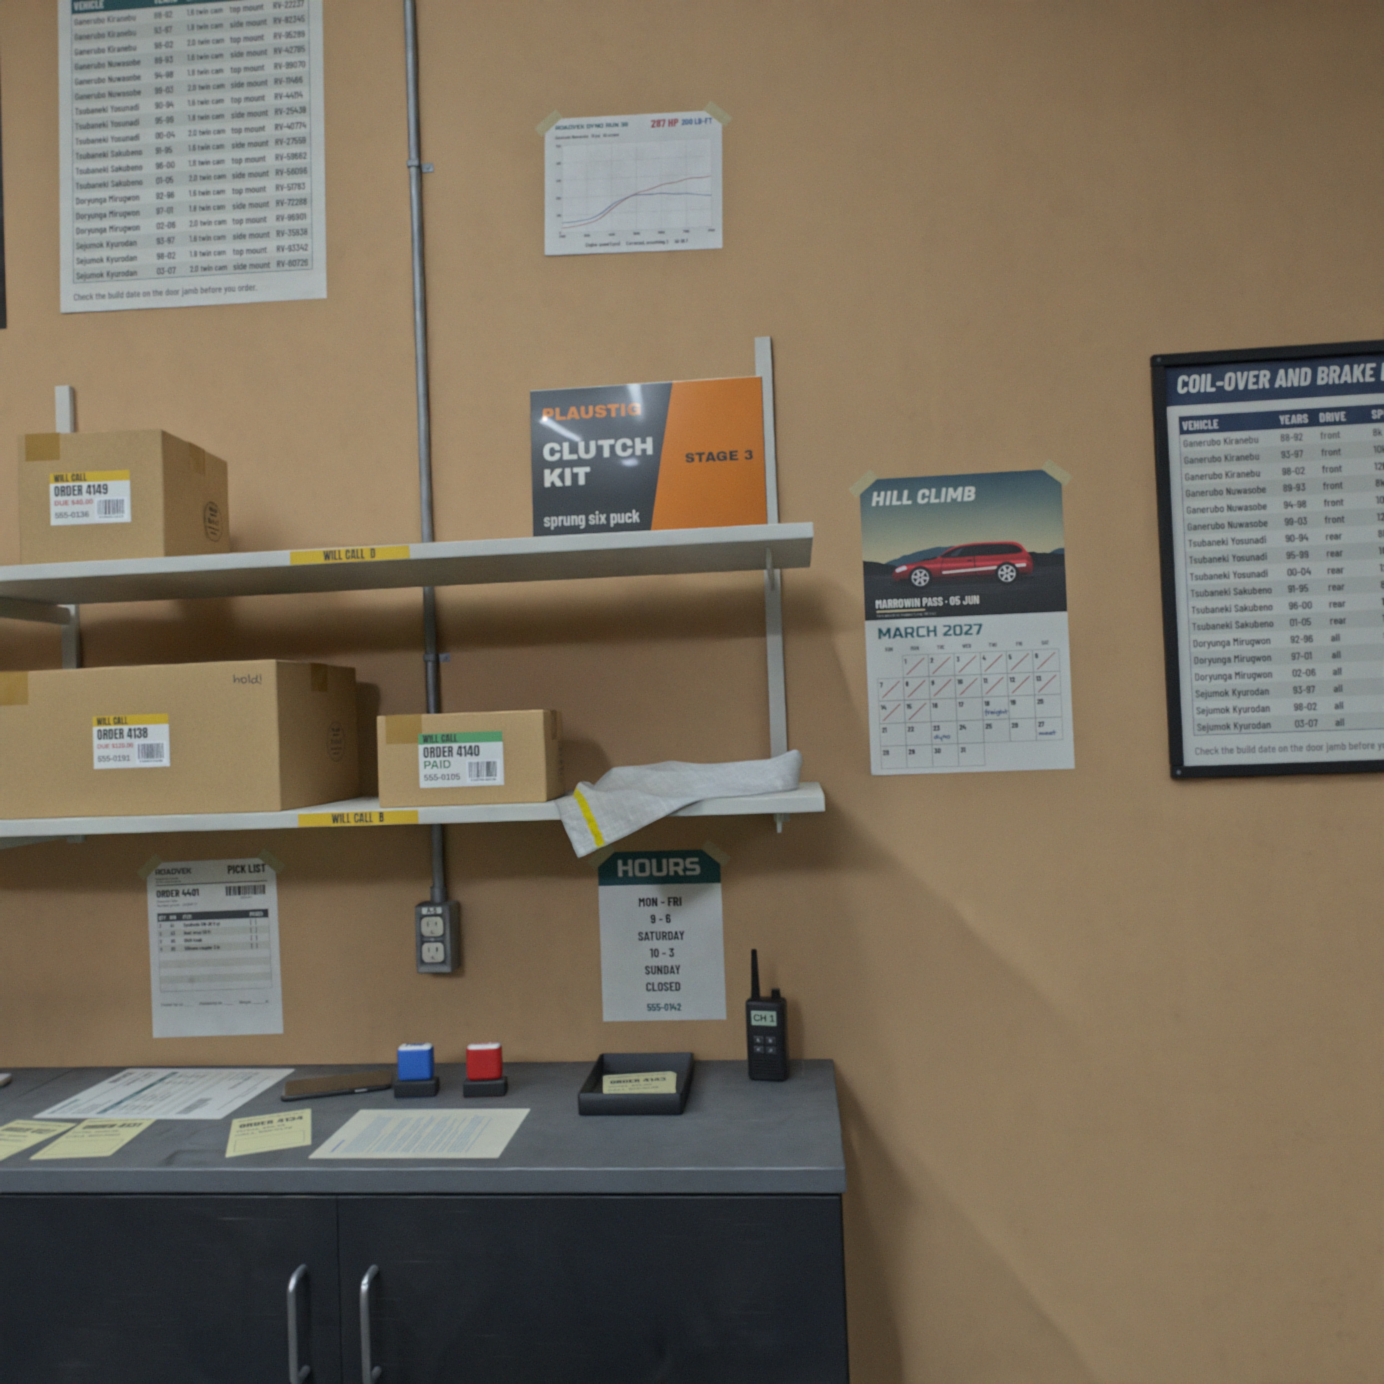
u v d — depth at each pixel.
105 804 1.506
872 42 1.724
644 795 1.415
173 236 1.824
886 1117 1.693
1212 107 1.675
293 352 1.802
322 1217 1.347
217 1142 1.446
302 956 1.782
